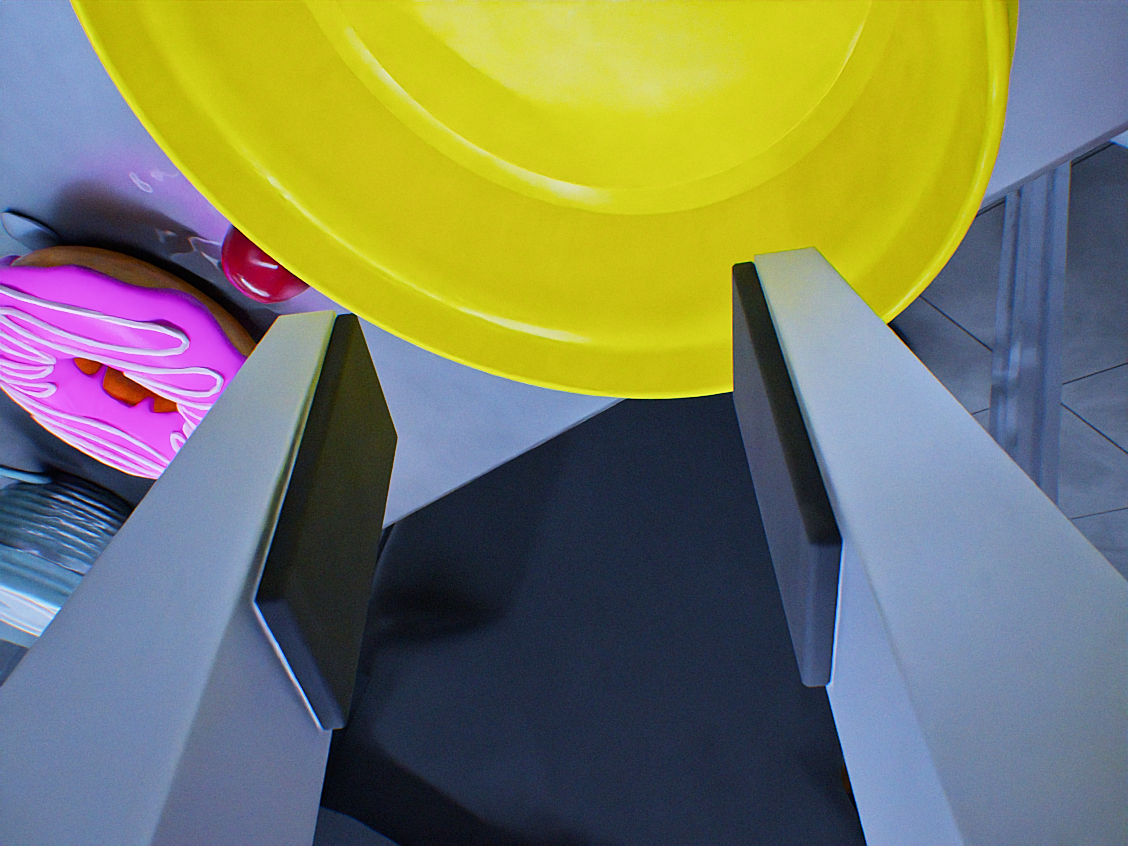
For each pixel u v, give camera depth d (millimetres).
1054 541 53
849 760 64
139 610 59
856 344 69
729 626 1189
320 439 72
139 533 65
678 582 1188
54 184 289
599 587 1144
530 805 1011
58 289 289
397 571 1193
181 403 310
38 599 500
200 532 64
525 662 1071
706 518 1243
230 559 61
